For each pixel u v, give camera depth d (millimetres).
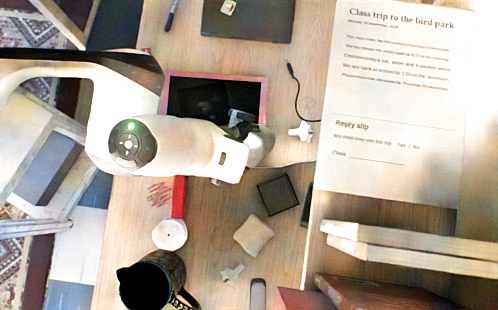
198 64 1168
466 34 692
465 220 636
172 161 625
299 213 1128
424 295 570
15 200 1718
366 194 664
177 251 1115
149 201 1128
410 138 674
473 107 659
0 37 1943
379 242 449
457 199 665
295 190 1134
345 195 664
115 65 651
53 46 1940
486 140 609
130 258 1112
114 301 1100
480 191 606
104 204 1870
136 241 1117
